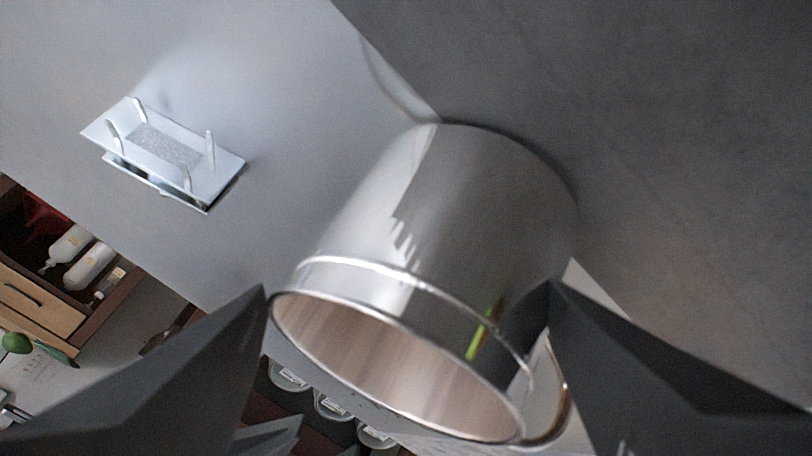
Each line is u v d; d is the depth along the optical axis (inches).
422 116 5.73
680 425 2.94
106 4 6.56
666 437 3.08
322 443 77.61
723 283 5.60
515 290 4.38
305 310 5.88
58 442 2.38
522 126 5.11
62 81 8.61
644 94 4.31
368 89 5.76
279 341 15.20
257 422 72.49
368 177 5.41
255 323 4.63
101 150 10.09
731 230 5.01
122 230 13.41
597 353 3.84
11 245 78.32
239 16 5.74
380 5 4.73
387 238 4.38
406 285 4.05
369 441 87.87
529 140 5.21
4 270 61.51
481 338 4.02
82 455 2.54
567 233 5.19
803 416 2.53
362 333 6.54
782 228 4.74
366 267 4.21
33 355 76.71
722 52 3.80
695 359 3.31
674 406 2.98
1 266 61.43
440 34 4.70
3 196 64.15
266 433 6.56
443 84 5.12
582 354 4.09
